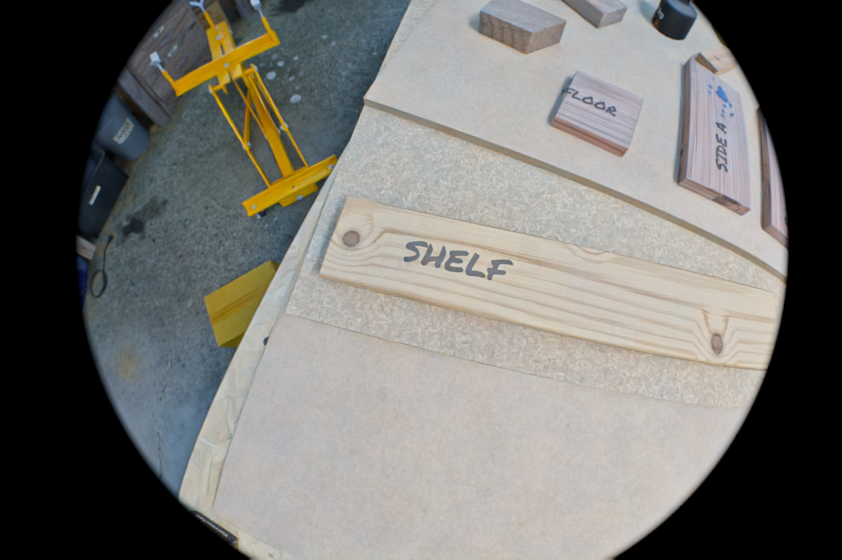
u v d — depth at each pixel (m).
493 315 0.281
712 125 0.375
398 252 0.302
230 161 1.617
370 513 0.282
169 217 1.515
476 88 0.426
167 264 1.424
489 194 0.385
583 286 0.288
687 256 0.349
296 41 1.939
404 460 0.299
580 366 0.314
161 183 1.593
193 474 0.302
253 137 1.666
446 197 0.386
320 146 1.623
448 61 0.446
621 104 0.388
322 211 0.385
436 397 0.319
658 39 0.463
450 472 0.294
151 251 1.451
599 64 0.440
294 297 0.349
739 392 0.291
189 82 1.183
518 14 0.427
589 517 0.271
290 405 0.319
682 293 0.284
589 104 0.388
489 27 0.447
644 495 0.274
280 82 1.807
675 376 0.304
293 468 0.297
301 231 0.402
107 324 1.323
